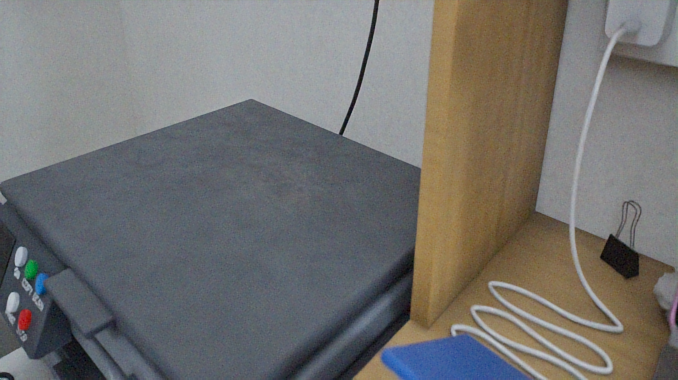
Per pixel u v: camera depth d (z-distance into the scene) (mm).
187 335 344
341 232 456
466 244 420
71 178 529
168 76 1054
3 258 486
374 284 397
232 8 856
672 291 396
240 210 483
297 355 336
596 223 525
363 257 424
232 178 538
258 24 820
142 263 410
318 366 356
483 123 390
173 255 420
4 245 490
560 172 538
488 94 385
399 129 672
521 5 396
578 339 389
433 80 341
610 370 362
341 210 488
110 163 561
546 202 556
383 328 417
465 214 403
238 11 847
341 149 608
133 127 1216
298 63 776
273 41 804
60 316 434
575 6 491
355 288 390
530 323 406
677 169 463
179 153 587
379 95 682
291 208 489
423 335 392
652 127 469
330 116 755
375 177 548
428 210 369
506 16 379
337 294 384
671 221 477
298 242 441
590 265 474
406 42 633
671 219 476
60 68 1060
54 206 481
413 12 616
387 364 258
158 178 534
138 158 573
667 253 485
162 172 546
